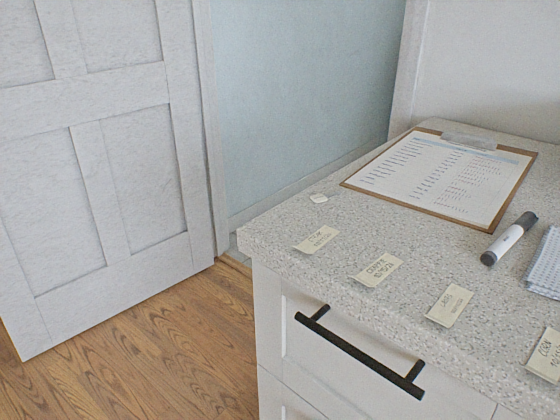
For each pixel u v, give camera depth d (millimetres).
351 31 2333
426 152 764
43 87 1187
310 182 2540
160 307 1707
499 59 827
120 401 1352
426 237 547
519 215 591
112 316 1667
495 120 876
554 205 613
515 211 600
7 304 1357
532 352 391
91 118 1308
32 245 1352
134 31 1307
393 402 539
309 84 2220
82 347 1537
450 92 916
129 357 1498
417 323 422
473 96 887
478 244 534
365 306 455
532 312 433
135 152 1466
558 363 379
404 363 485
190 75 1478
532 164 729
